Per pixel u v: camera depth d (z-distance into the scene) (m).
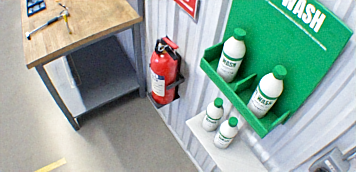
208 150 0.889
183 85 1.287
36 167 1.546
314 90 0.532
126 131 1.832
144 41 1.534
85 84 1.844
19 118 1.793
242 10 0.610
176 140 1.815
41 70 1.168
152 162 1.690
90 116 1.887
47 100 1.944
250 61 0.676
